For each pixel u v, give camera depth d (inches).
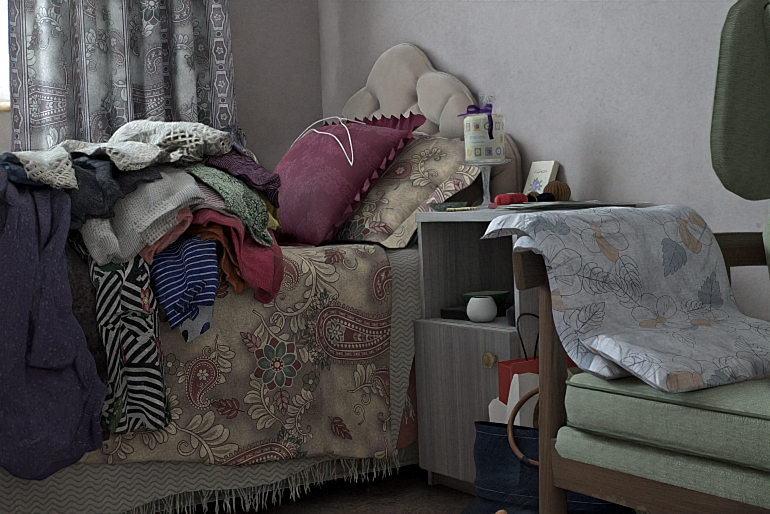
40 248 94.45
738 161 81.33
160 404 98.98
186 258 100.44
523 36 122.08
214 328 103.58
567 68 116.72
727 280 75.39
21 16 134.48
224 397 103.80
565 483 72.80
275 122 154.71
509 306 113.81
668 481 65.35
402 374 114.23
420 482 117.19
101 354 97.73
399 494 112.89
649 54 107.30
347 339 110.07
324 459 110.43
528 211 102.00
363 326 111.04
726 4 99.48
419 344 113.42
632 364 64.95
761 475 60.08
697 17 102.25
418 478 118.85
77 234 100.46
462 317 111.32
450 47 132.95
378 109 142.45
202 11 145.20
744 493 60.72
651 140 107.79
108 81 139.74
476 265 117.28
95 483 98.42
